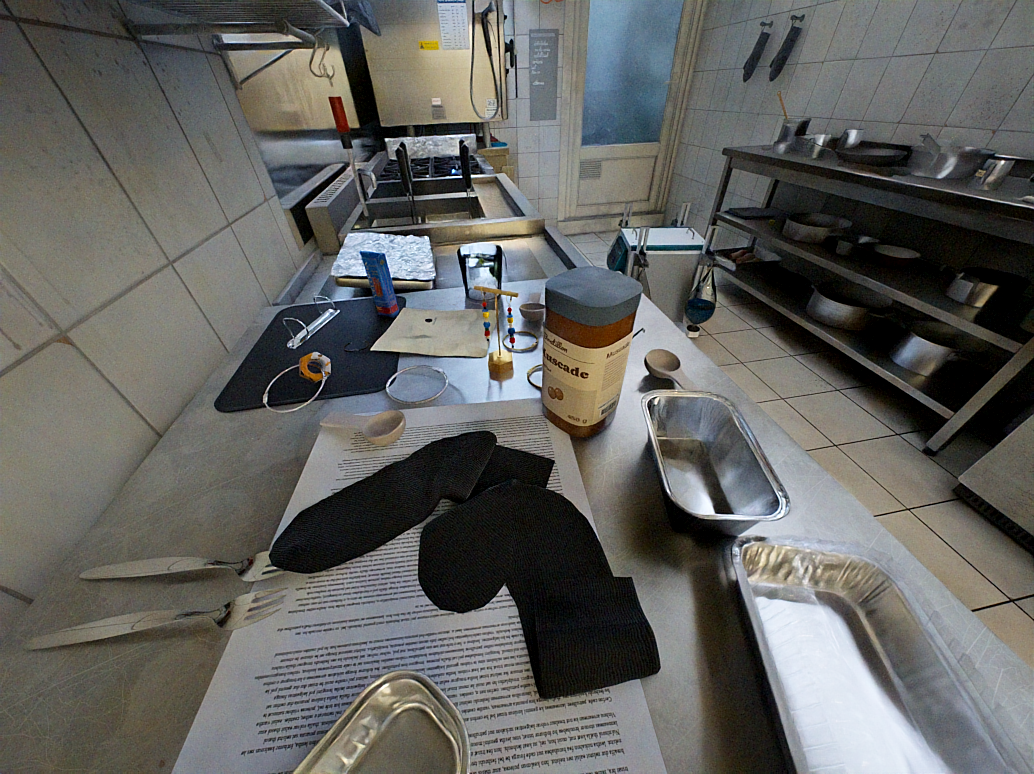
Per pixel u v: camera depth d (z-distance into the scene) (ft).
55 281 1.225
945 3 5.093
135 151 1.616
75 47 1.407
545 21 9.004
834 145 6.660
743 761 0.719
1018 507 3.744
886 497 4.309
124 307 1.461
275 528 1.135
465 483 1.167
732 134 9.110
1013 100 4.612
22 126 1.191
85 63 1.439
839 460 4.744
